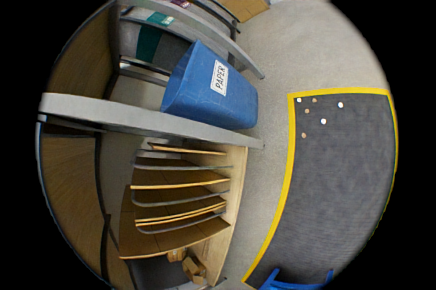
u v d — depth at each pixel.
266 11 0.459
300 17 0.246
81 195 0.152
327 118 0.273
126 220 0.242
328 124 0.269
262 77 0.516
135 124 0.157
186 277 0.418
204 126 0.260
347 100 0.193
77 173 0.155
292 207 0.330
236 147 0.423
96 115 0.104
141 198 0.297
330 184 0.234
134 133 0.582
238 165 0.402
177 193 0.418
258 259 0.341
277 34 0.429
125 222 0.230
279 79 0.453
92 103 0.095
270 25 0.459
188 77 0.253
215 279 0.327
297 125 0.377
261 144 0.468
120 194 0.531
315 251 0.159
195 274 0.349
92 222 0.162
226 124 0.531
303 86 0.354
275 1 0.334
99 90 0.333
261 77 0.518
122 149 0.570
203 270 0.397
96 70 0.222
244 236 0.466
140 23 0.213
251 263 0.359
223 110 0.376
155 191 0.385
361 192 0.112
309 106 0.335
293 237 0.273
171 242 0.225
